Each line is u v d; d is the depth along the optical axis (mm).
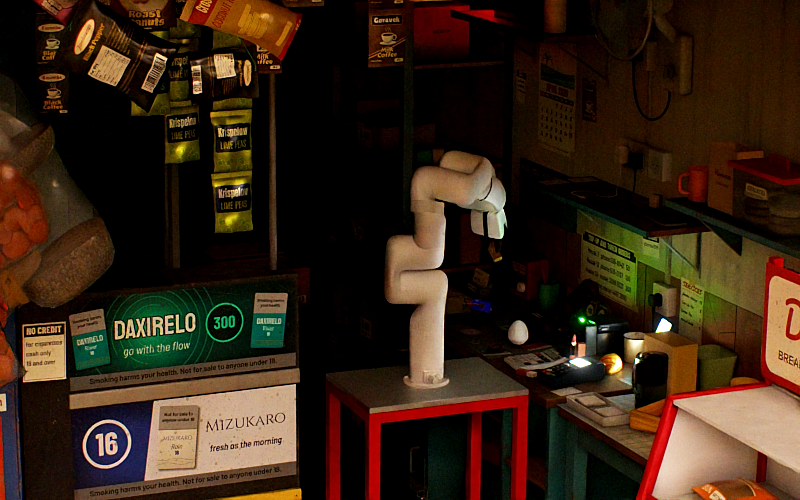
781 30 5427
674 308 6054
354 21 7148
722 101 5726
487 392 5652
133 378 4366
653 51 6024
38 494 4335
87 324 4298
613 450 5458
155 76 3706
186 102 4577
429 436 6508
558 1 6160
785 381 3686
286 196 8133
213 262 7833
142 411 4391
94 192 7887
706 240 5868
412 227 7299
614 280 6375
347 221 8250
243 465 4515
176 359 4397
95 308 4298
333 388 5764
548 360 5991
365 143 7188
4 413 3941
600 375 5874
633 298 6276
